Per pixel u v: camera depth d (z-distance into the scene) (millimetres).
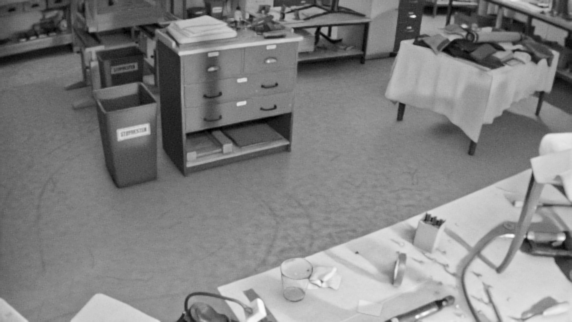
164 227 2840
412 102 4082
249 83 3251
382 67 5626
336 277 1378
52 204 2947
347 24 5289
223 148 3434
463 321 1235
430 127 4259
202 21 3108
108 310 1618
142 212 2951
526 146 4075
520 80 3854
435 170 3598
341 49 5619
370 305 1286
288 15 5169
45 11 5758
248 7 7241
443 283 1369
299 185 3320
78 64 5286
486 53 3620
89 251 2597
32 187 3094
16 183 3121
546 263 1447
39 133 3780
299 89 4832
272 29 3262
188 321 827
